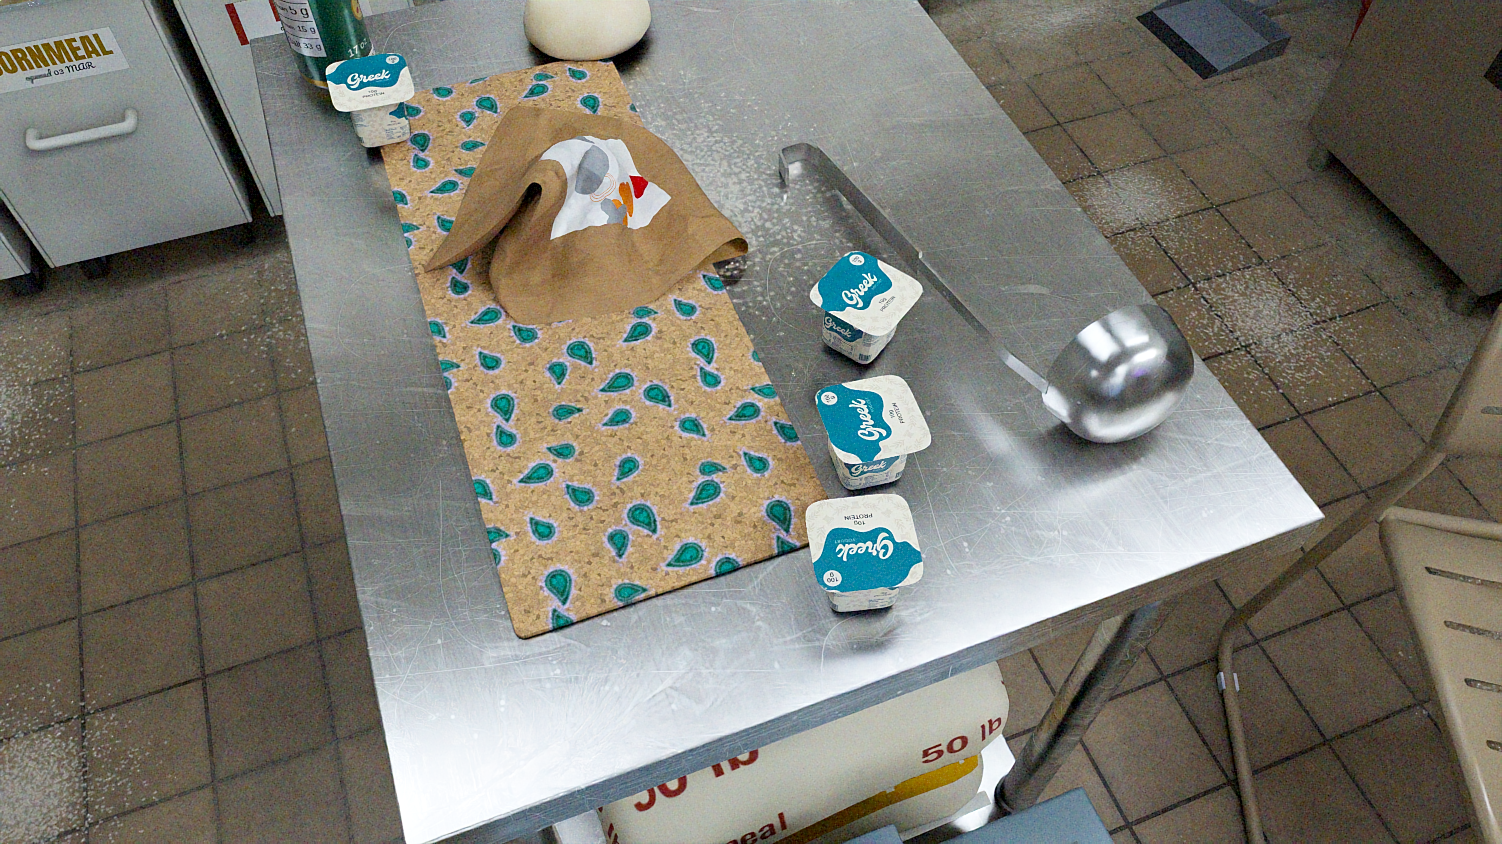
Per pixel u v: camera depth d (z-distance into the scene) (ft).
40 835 4.668
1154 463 2.448
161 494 5.661
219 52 5.527
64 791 4.776
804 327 2.666
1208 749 4.958
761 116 3.123
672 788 3.252
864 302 2.484
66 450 5.810
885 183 2.968
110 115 5.574
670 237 2.764
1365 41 6.490
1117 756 4.934
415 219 2.838
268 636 5.212
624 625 2.201
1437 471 5.858
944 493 2.394
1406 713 5.071
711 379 2.547
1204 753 4.947
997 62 7.860
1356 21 8.212
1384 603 5.398
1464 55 5.924
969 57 7.890
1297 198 7.079
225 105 5.759
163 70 5.495
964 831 4.092
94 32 5.234
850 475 2.327
